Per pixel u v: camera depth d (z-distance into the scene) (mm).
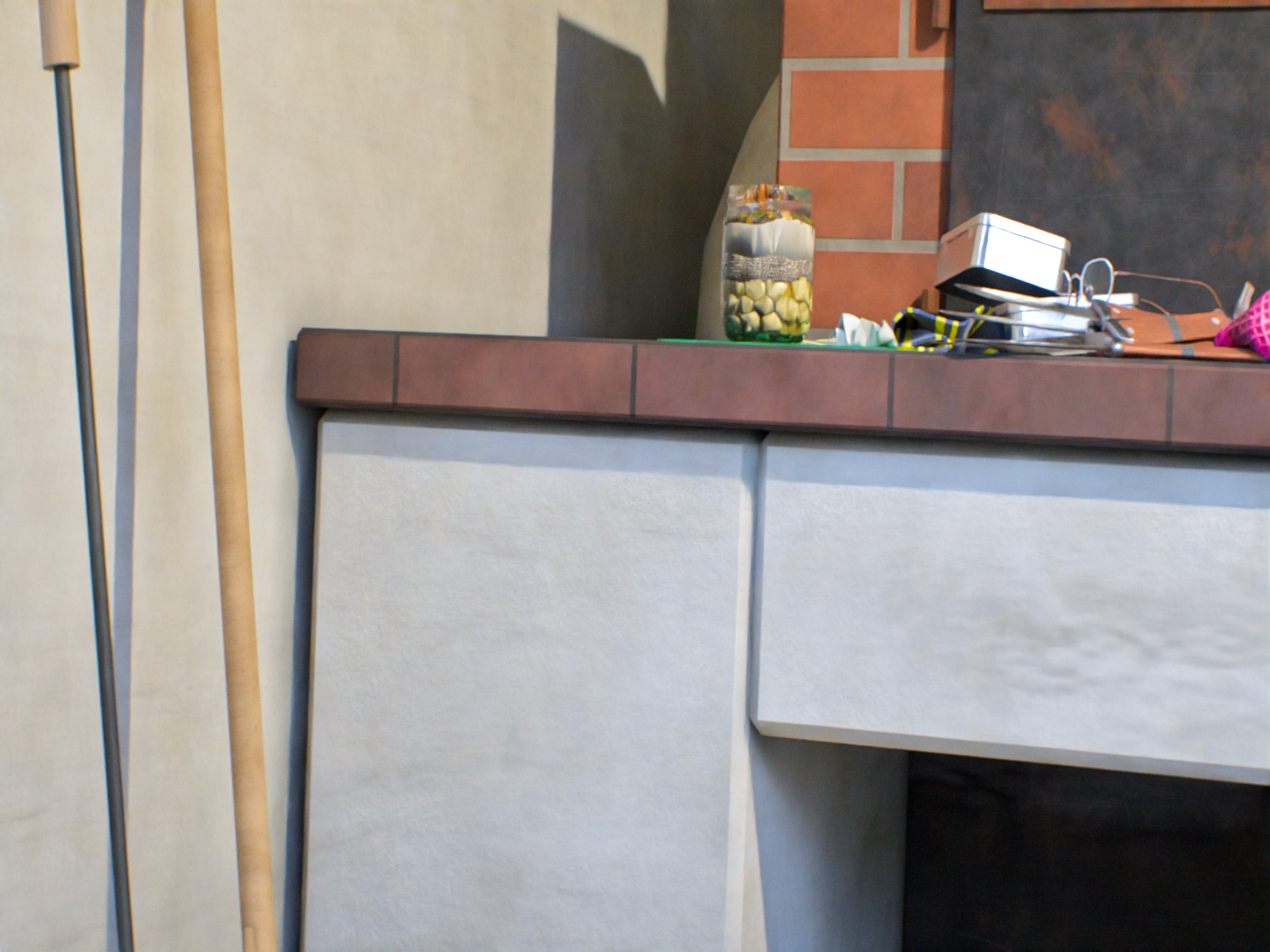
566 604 2225
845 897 2509
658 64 3249
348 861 2303
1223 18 2348
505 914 2245
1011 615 2078
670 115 3301
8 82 1875
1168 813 2639
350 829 2303
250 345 2243
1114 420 2023
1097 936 2666
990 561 2085
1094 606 2053
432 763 2273
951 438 2078
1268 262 2332
